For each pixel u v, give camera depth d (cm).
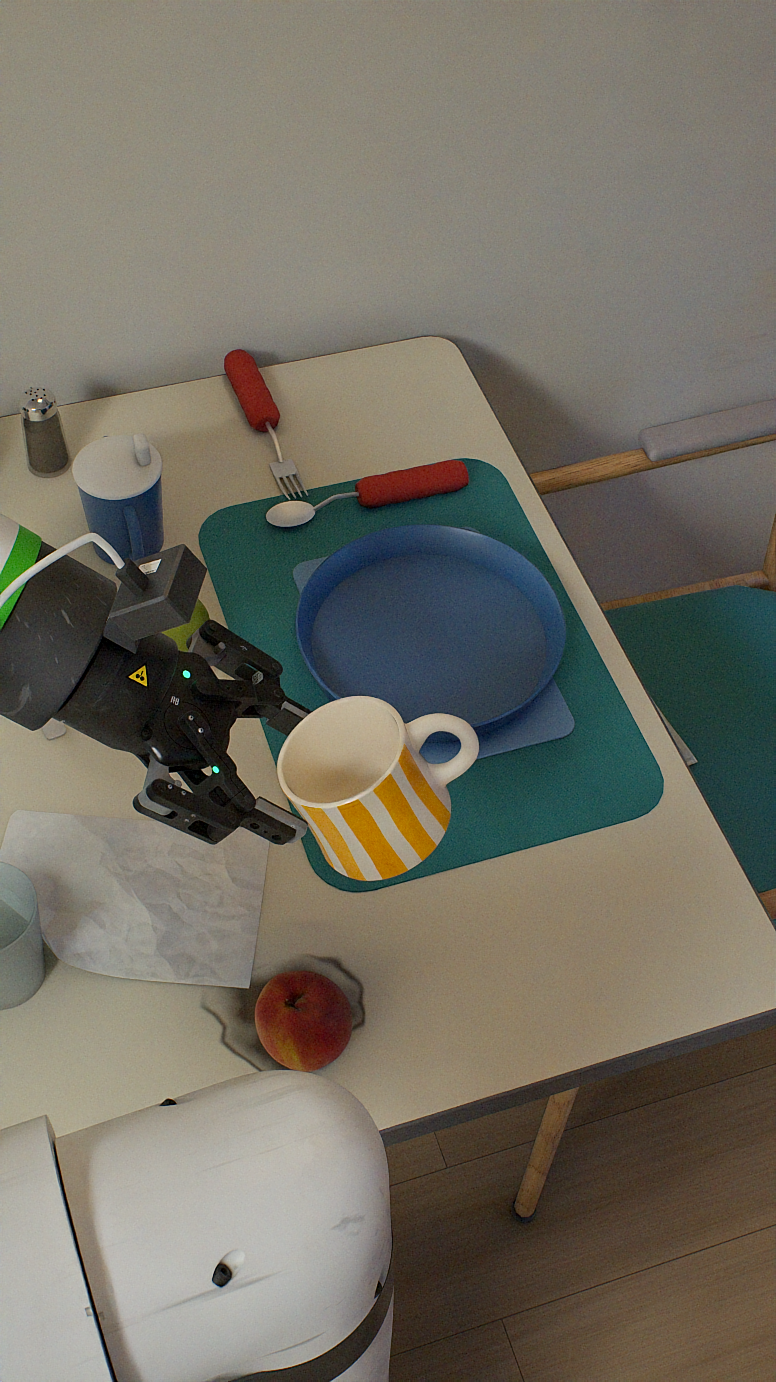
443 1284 171.2
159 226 140.4
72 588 84.9
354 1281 57.2
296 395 150.5
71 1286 52.7
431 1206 176.6
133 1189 55.4
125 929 113.3
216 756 89.7
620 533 198.3
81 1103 105.1
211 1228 54.9
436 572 135.1
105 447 131.4
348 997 110.6
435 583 134.3
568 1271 172.5
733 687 167.0
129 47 126.2
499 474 144.2
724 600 173.7
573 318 166.0
